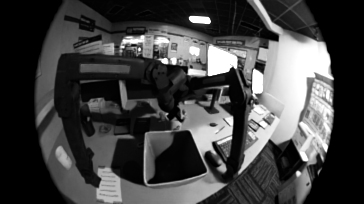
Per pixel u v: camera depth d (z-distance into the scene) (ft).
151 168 0.894
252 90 3.311
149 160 0.917
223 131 2.070
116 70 0.500
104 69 0.433
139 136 1.580
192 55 25.786
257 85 3.467
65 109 0.224
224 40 21.308
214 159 1.274
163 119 2.082
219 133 1.998
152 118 2.125
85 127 1.002
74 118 0.310
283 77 4.278
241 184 2.995
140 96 2.825
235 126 0.913
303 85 2.410
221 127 2.199
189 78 1.738
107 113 1.861
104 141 1.198
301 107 2.670
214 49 2.037
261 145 1.635
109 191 0.565
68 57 0.181
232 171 0.874
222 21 12.646
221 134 1.973
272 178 2.610
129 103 2.484
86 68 0.328
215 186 0.959
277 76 4.848
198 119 2.384
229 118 2.561
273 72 5.207
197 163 0.917
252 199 2.054
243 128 0.829
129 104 2.439
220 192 2.819
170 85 0.903
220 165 1.215
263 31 8.841
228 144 1.616
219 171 1.181
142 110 2.321
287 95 4.036
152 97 3.006
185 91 1.164
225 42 21.123
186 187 0.945
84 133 1.082
